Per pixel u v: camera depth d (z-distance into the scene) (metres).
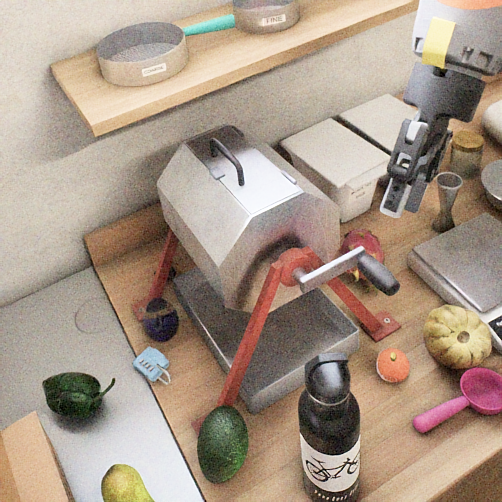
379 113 1.249
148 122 1.111
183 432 0.871
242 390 0.874
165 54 0.842
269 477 0.801
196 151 0.881
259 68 0.871
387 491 0.764
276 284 0.779
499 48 0.577
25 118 0.993
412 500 0.751
